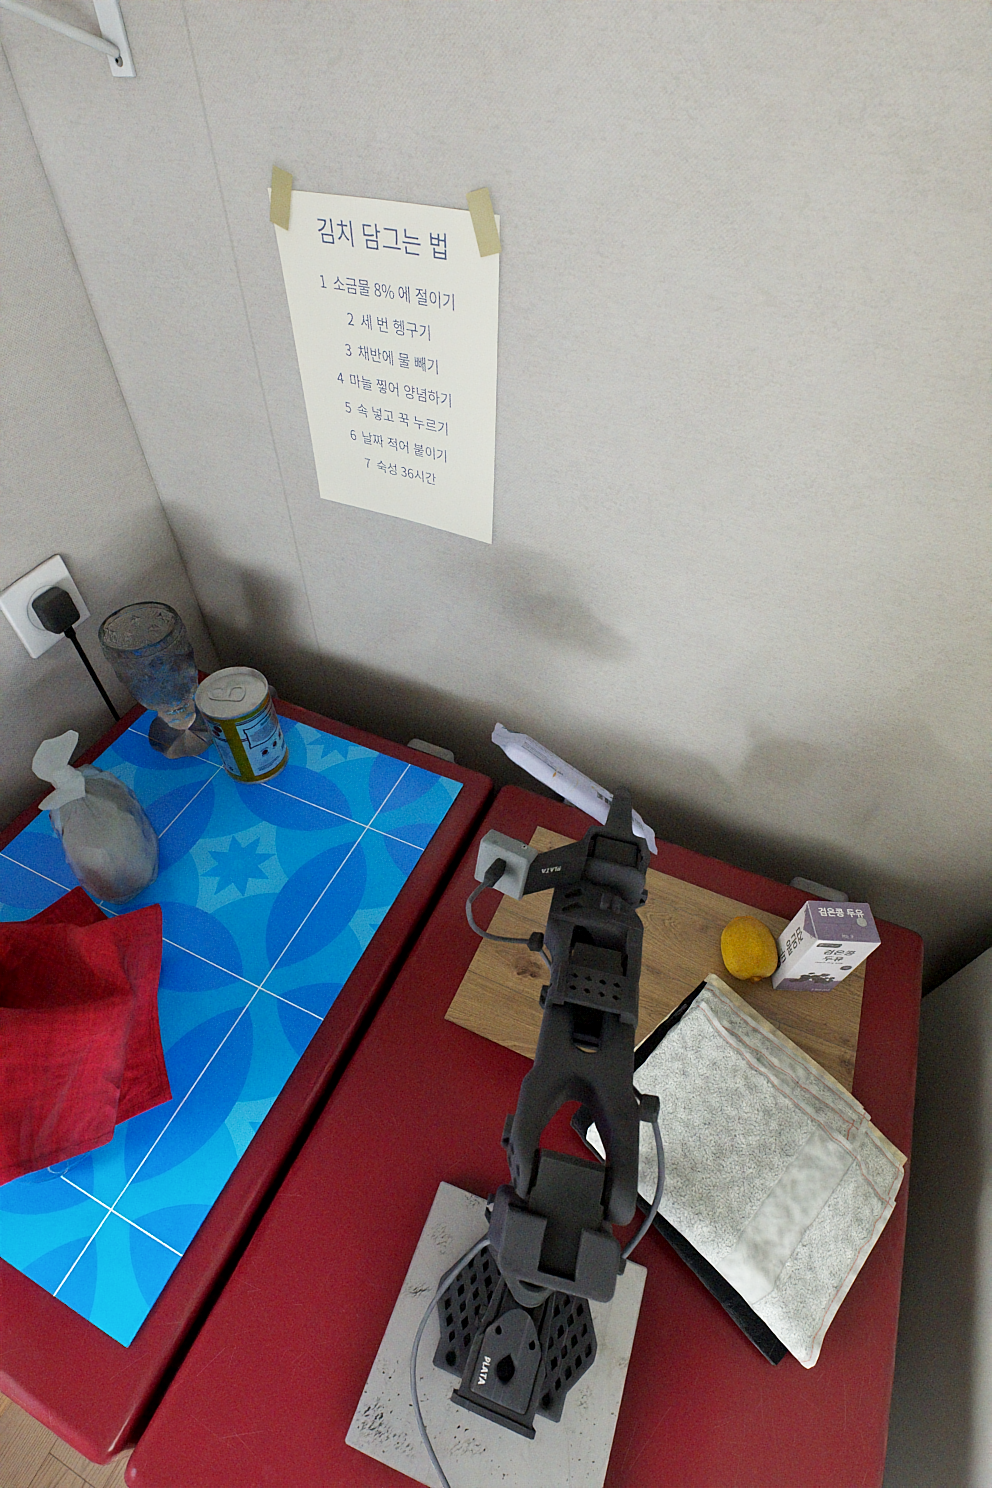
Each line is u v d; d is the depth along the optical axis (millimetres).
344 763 786
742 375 489
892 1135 549
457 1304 451
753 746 731
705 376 500
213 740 728
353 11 428
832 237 413
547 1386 424
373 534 744
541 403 566
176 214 576
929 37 336
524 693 822
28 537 705
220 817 736
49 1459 1077
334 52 448
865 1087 573
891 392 457
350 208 516
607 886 478
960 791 659
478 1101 564
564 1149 542
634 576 646
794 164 396
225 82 487
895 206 390
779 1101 520
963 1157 629
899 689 611
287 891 681
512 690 827
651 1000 617
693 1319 472
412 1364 414
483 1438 420
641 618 676
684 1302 479
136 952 570
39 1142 440
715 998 581
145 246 610
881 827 734
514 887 457
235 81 484
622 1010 383
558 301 505
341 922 661
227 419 715
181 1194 513
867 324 436
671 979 630
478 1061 584
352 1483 415
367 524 737
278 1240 499
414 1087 570
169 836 719
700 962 641
